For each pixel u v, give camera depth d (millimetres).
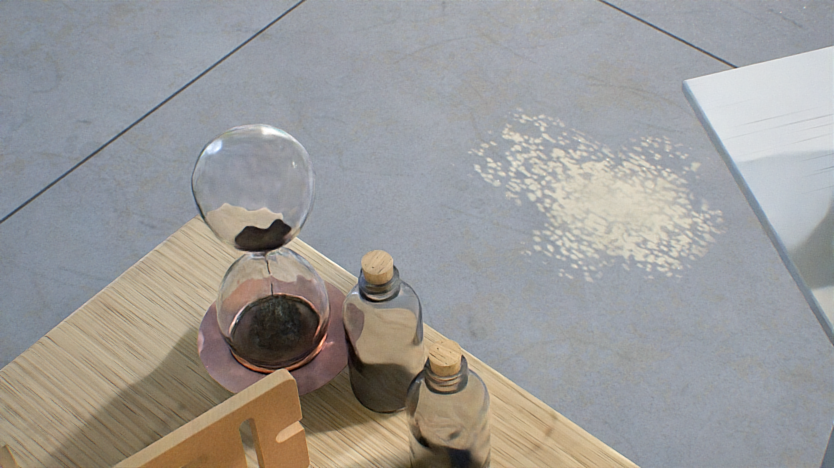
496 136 2167
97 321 819
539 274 1991
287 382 689
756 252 1997
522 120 2186
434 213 2073
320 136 2185
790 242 976
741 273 1975
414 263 2014
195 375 791
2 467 683
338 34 2334
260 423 697
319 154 2161
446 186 2106
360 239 2048
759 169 1021
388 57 2292
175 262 845
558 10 2346
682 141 2142
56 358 804
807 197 1002
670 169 2106
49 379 794
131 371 795
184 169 2154
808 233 981
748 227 2027
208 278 836
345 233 2056
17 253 2062
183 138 2196
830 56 1093
